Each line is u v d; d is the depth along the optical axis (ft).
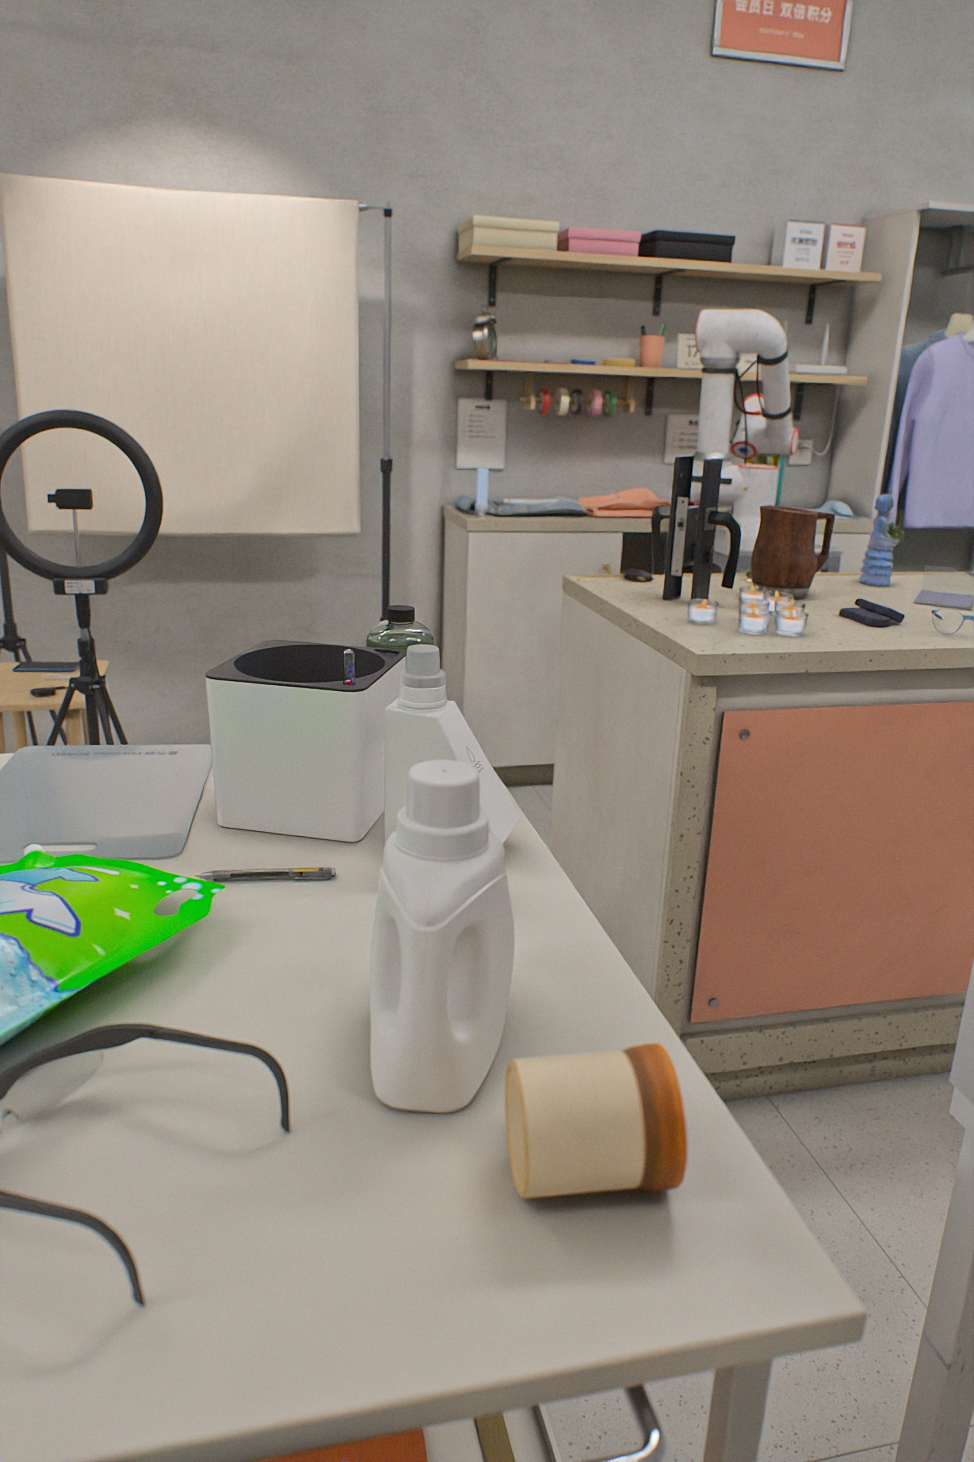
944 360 11.410
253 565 11.342
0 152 9.660
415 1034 2.246
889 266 11.307
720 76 10.914
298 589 11.534
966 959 6.641
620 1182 2.042
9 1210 2.033
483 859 2.401
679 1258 1.980
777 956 6.280
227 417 9.888
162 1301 1.847
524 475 11.730
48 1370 1.712
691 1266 1.962
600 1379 1.772
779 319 11.859
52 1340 1.765
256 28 9.827
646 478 12.072
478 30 10.262
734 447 10.741
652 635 6.017
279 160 10.208
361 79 10.158
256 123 10.066
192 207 9.262
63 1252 1.941
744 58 10.881
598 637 6.905
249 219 9.404
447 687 11.855
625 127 10.851
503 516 10.815
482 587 10.727
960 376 11.526
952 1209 2.964
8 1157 2.169
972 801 6.262
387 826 3.669
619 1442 4.454
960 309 12.330
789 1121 6.462
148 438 9.784
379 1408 1.677
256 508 10.174
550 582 10.881
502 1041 2.613
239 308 9.603
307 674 4.091
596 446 11.819
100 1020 2.637
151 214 9.209
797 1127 6.411
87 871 3.100
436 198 10.640
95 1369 1.717
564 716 7.686
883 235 11.387
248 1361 1.740
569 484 11.882
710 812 5.898
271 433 9.991
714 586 7.353
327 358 9.910
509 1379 1.728
